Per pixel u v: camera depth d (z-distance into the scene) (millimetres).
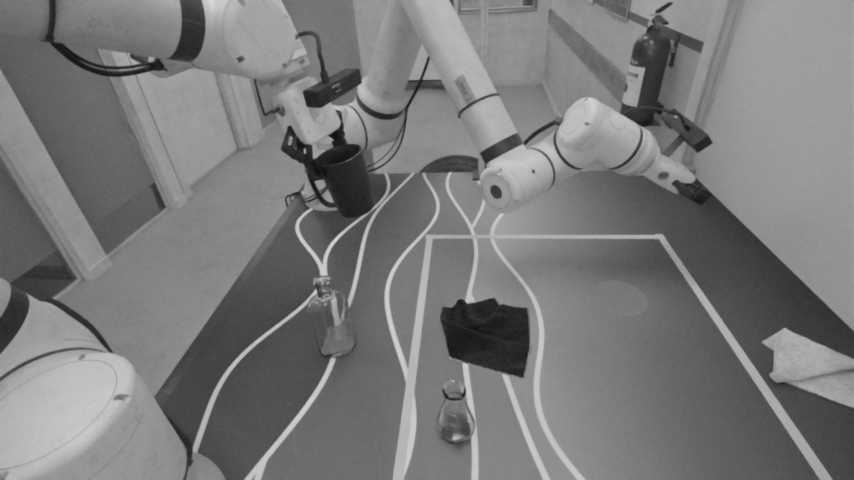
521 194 793
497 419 708
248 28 485
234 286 1046
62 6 372
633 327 861
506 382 768
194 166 3639
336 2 2113
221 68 523
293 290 1016
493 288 984
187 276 2566
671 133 845
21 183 2222
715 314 879
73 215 2452
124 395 454
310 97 649
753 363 773
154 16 429
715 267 1004
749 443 652
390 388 771
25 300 537
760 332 833
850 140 829
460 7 5440
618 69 2519
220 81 3928
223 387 792
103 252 2652
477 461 652
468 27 5496
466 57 812
